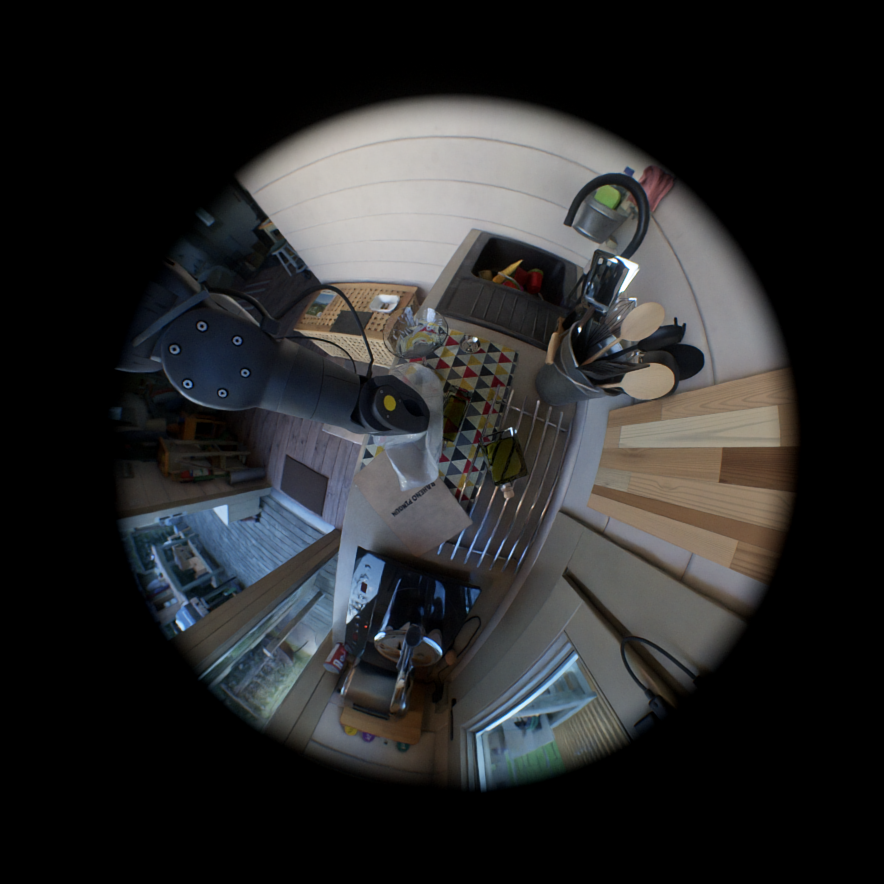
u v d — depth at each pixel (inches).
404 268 28.55
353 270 29.67
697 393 3.77
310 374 3.87
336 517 50.50
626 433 8.21
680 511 3.81
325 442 51.28
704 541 2.43
